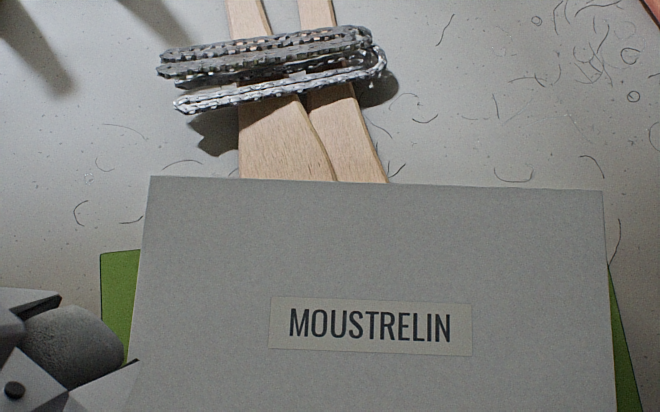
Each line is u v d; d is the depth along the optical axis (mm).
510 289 537
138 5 827
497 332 528
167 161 772
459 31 812
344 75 775
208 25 819
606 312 532
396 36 812
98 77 801
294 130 761
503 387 517
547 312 532
